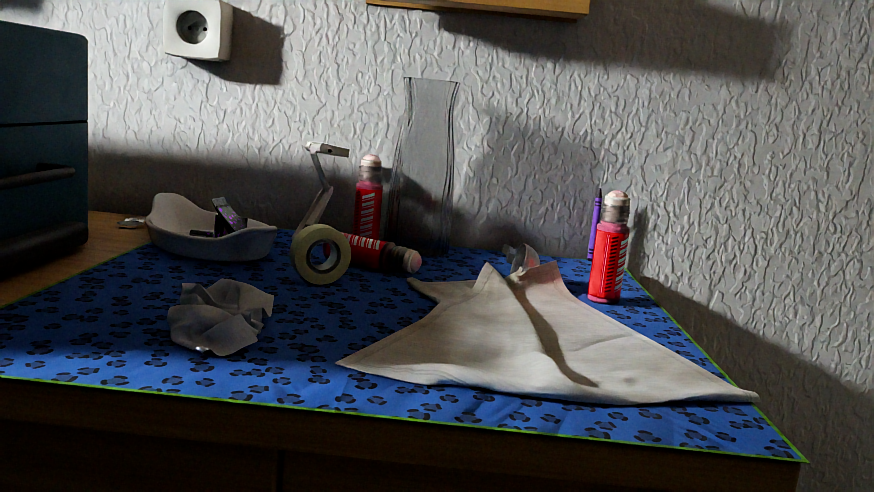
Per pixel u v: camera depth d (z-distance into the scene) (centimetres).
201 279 67.7
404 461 43.2
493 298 69.1
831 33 89.4
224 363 48.3
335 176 95.2
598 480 42.9
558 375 47.5
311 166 95.1
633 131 92.6
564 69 91.5
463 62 91.8
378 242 76.5
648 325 66.7
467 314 61.6
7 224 65.6
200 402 43.0
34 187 69.2
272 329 55.9
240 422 43.1
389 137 94.0
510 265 86.2
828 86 90.6
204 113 94.3
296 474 47.5
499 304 66.5
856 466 100.1
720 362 98.0
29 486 47.8
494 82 92.1
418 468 47.0
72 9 92.5
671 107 91.8
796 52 90.0
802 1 88.8
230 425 43.2
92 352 48.0
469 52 91.5
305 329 56.6
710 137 92.4
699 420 46.4
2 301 56.7
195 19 89.5
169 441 46.8
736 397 49.7
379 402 44.5
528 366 50.6
